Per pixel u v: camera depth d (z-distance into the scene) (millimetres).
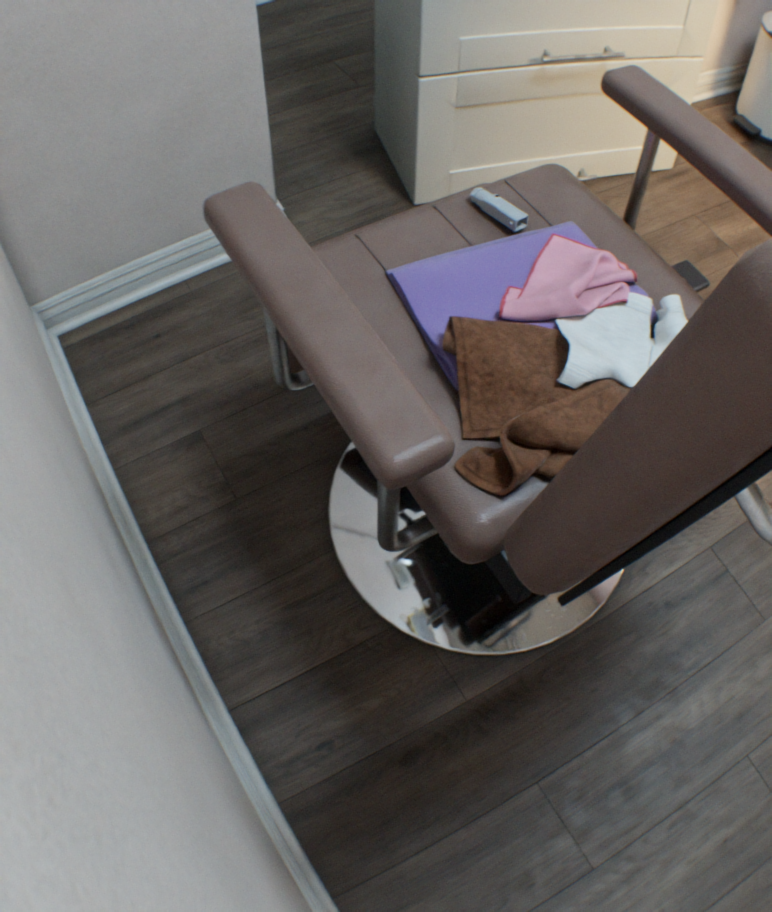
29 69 1284
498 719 1327
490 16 1565
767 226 933
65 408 1457
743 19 2101
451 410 979
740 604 1418
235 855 623
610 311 1013
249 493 1567
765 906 1117
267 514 1542
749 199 941
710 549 1481
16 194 1479
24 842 192
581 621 1402
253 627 1424
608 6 1592
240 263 875
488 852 1207
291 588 1462
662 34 1677
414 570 1445
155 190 1660
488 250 1106
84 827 257
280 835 1182
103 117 1451
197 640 1411
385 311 1063
